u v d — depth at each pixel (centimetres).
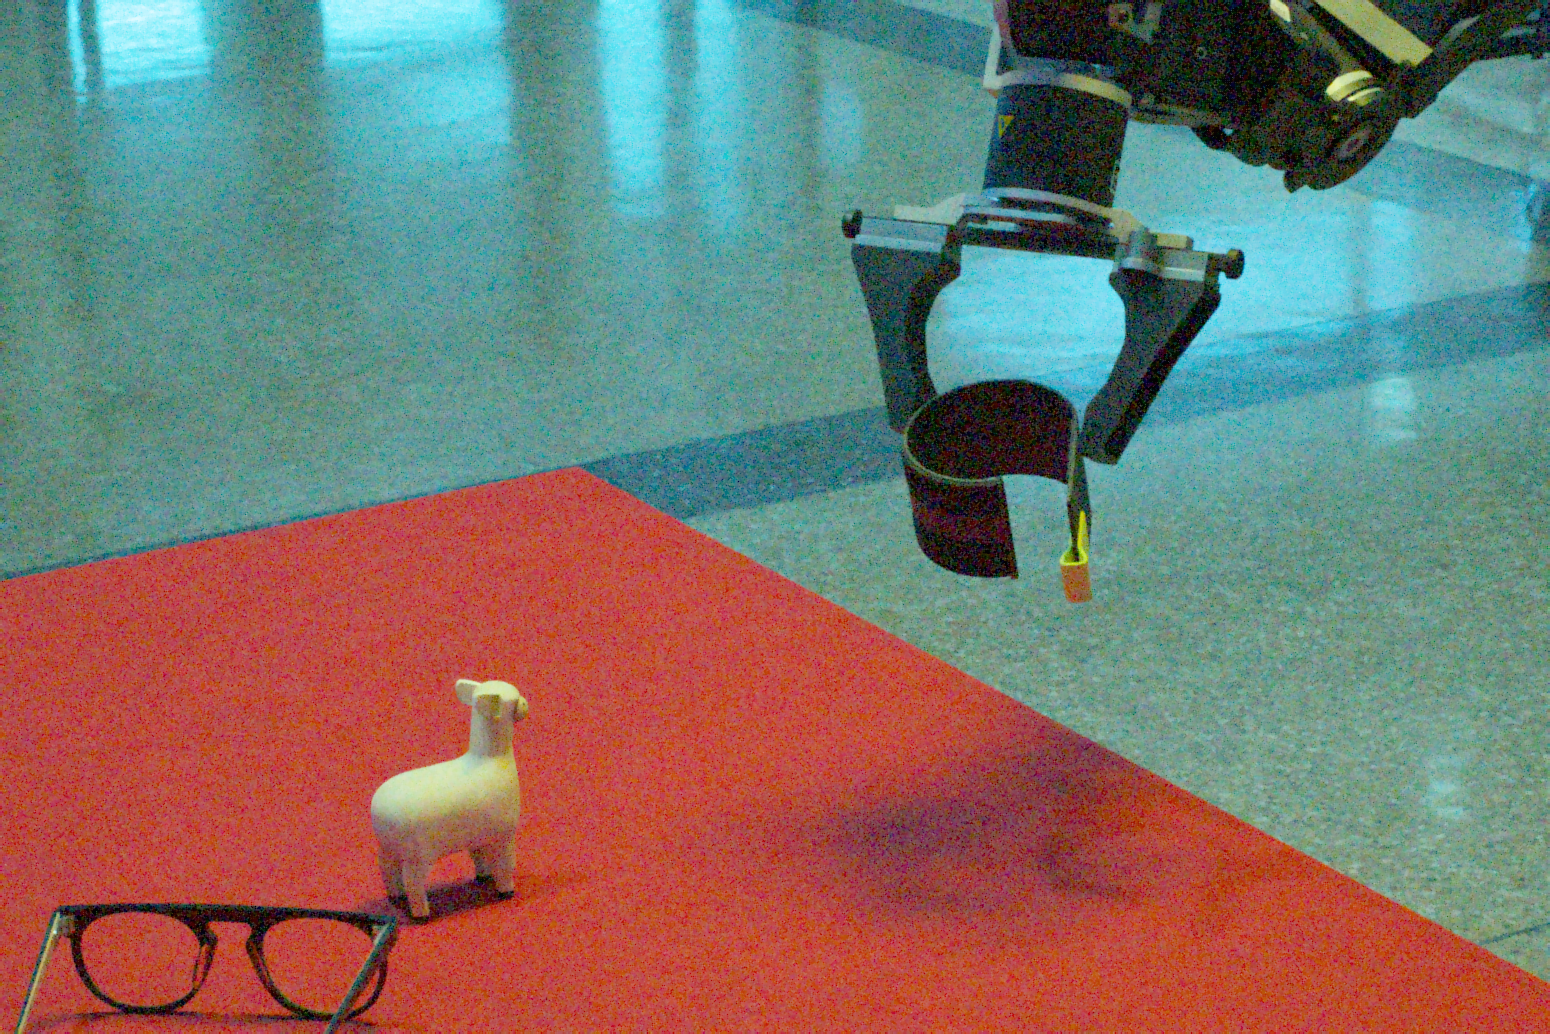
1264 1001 144.4
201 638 188.9
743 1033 143.1
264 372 520.6
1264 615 410.4
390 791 152.8
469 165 647.4
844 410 493.4
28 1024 145.8
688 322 539.9
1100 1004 144.6
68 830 164.8
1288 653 398.5
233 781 169.9
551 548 201.2
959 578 425.7
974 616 413.0
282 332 541.4
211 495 465.4
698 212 607.4
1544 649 397.3
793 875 157.6
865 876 157.2
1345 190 608.4
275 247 592.8
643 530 203.7
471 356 525.4
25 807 167.6
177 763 172.2
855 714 175.7
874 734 173.1
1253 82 162.8
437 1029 144.2
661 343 529.1
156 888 158.3
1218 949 149.1
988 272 562.9
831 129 667.3
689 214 606.2
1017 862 158.2
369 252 587.6
